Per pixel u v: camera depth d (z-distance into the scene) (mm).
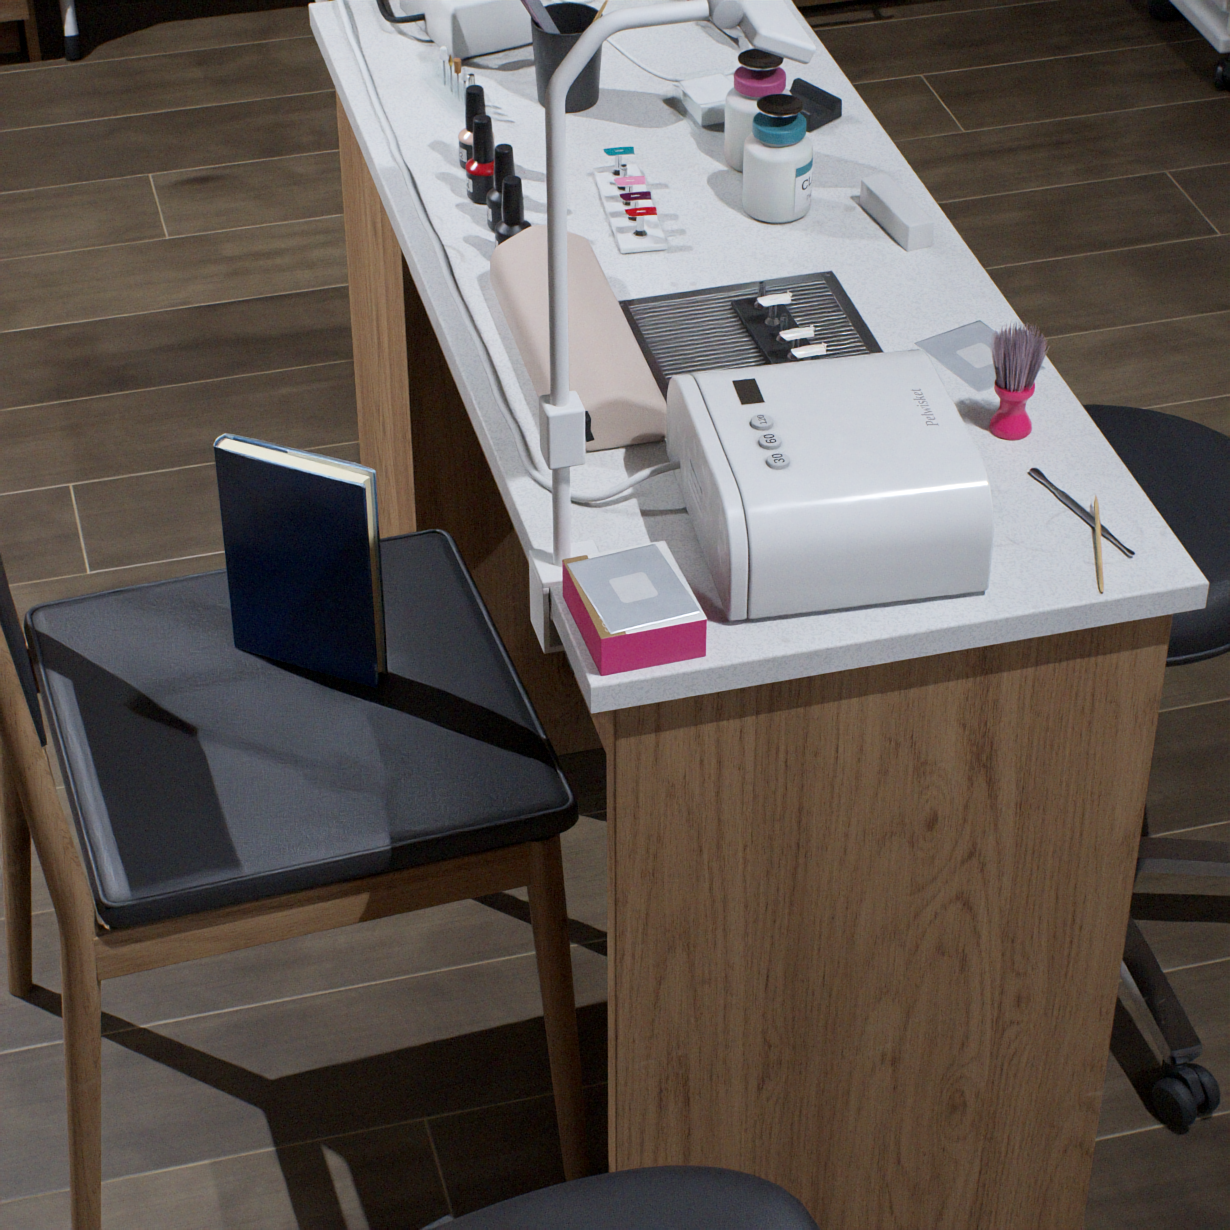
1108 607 2138
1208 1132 2722
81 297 3934
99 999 2377
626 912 2211
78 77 4453
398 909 2416
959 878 2285
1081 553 2177
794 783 2175
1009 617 2118
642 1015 2284
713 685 2082
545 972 2507
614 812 2147
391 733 2461
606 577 2096
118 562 3450
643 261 2522
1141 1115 2739
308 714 2491
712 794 2160
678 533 2200
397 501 3029
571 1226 1947
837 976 2316
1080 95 4393
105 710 2492
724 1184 1940
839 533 2078
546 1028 2560
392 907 2412
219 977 2891
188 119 4343
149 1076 2784
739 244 2545
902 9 4631
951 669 2147
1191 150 4254
